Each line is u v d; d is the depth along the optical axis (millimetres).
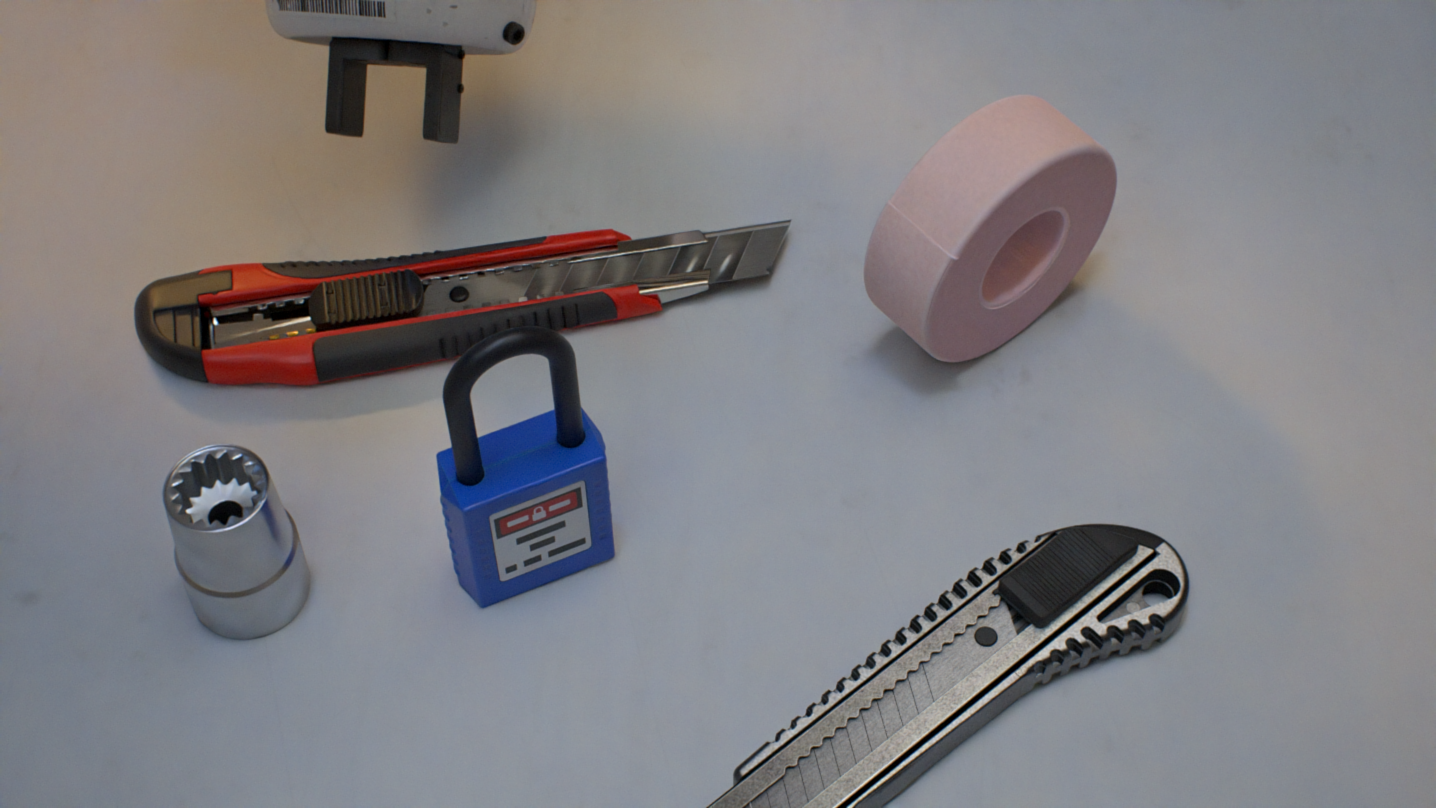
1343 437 593
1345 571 569
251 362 598
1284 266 626
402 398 603
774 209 640
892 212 567
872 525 578
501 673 554
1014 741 542
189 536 528
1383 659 554
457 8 585
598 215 640
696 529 578
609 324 617
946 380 605
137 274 629
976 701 537
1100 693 549
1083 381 604
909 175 565
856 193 644
